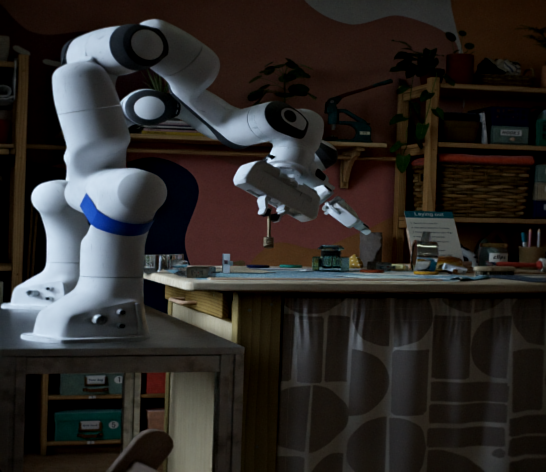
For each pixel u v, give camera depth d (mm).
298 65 4733
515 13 4976
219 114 2410
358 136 4664
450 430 2606
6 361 1915
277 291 2474
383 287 2455
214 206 4659
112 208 2055
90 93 2060
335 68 4774
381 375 2564
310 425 2508
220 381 2006
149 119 2724
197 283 2352
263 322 2472
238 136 2408
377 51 4819
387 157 4728
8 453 1927
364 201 4822
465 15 4916
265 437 2480
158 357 1980
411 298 2555
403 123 4787
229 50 4658
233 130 2405
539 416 2665
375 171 4831
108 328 2076
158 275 2646
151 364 1977
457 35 4909
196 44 2215
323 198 2739
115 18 4537
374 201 4834
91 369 1952
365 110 4813
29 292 2787
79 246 2785
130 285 2109
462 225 4938
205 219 4651
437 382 2601
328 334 2520
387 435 2572
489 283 2523
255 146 4696
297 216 2398
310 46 4744
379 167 4835
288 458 2504
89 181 2115
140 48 2060
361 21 4798
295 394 2502
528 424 2663
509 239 4997
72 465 4017
